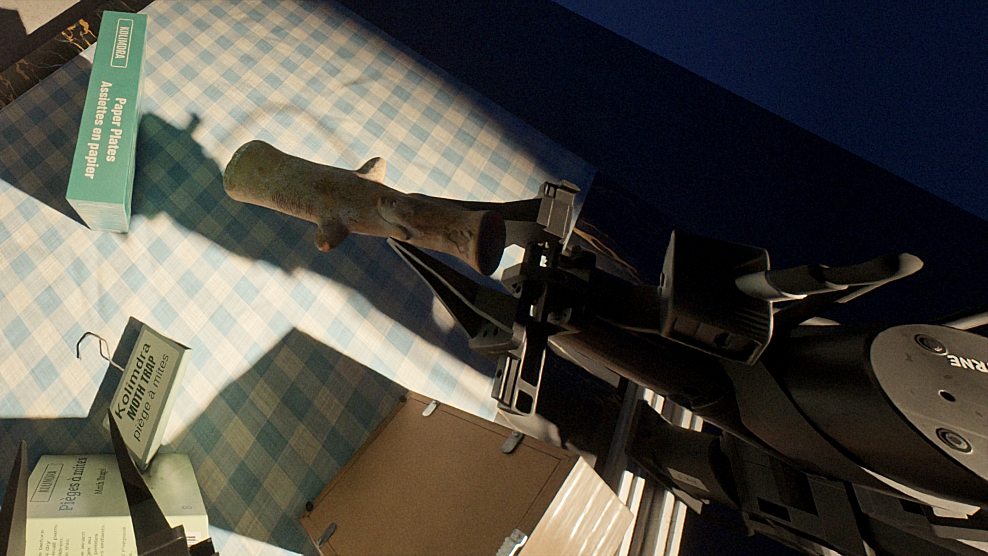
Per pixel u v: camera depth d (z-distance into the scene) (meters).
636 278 0.530
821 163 1.472
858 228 1.349
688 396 0.205
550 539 0.259
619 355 0.218
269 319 0.488
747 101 1.606
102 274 0.508
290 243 0.536
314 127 0.628
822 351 0.166
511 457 0.312
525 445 0.313
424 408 0.416
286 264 0.522
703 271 0.173
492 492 0.298
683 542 0.937
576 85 1.617
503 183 0.591
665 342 0.206
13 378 0.449
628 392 0.460
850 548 0.284
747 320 0.158
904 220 1.369
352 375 0.462
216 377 0.456
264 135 0.618
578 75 1.643
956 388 0.144
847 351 0.159
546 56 1.690
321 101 0.654
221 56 0.694
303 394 0.451
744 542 0.941
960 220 1.377
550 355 0.481
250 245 0.533
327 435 0.433
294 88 0.665
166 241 0.531
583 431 0.444
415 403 0.431
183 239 0.533
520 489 0.287
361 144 0.616
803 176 1.442
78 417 0.433
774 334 0.183
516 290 0.259
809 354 0.170
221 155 0.598
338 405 0.447
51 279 0.502
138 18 0.438
